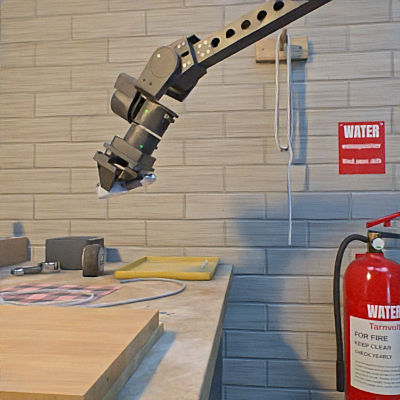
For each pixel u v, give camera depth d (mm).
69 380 272
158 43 1146
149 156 693
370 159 1066
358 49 1080
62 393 253
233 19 1122
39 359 311
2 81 1199
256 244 1097
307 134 1089
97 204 1153
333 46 1088
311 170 1085
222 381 1053
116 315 440
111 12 1165
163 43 1144
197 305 613
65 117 1172
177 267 1002
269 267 1091
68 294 688
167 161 1133
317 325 1072
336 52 1087
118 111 713
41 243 1169
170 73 639
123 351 331
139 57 1151
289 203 1008
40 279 849
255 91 1109
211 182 1116
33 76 1187
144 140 680
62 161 1169
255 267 1095
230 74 1119
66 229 1162
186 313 566
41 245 1169
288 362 1078
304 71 1095
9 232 1182
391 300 892
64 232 1162
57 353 324
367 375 902
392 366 887
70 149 1167
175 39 1140
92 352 326
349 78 1081
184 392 320
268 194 1097
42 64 1185
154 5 1150
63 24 1181
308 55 1095
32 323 410
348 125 1075
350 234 1069
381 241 938
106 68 1162
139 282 811
